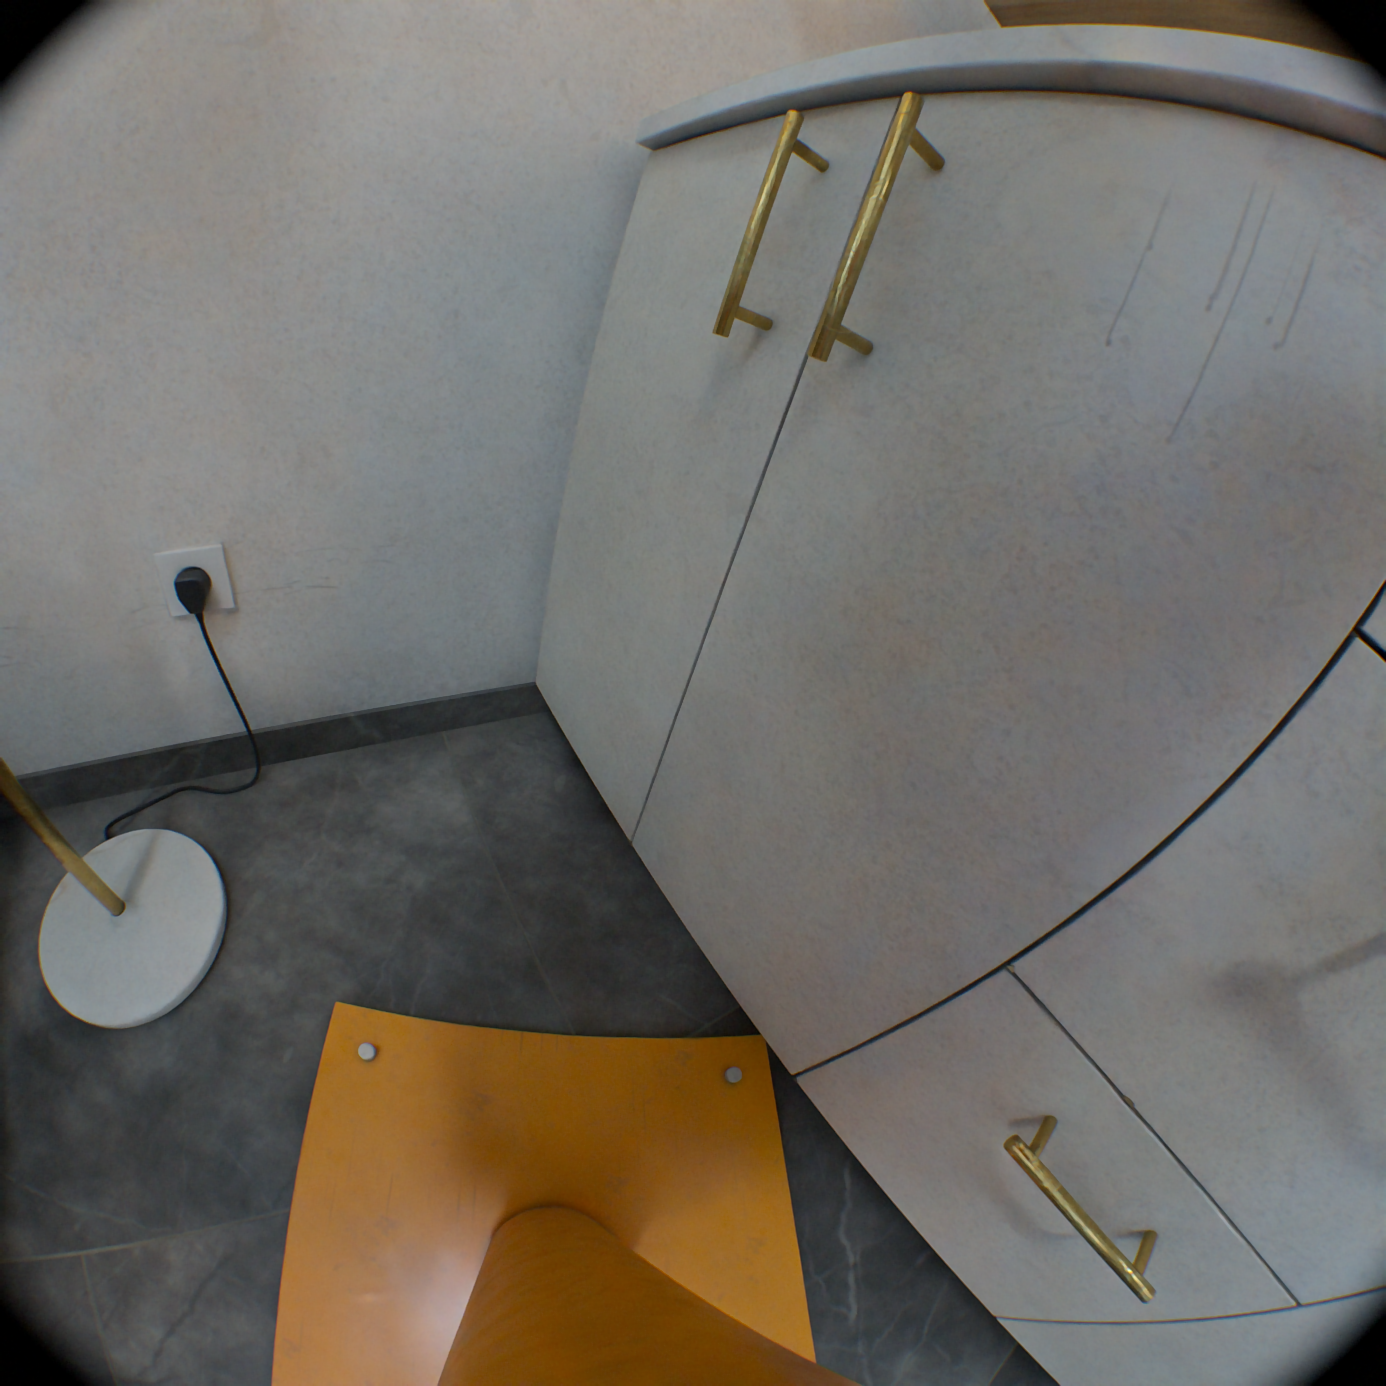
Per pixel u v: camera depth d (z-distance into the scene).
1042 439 0.188
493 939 0.543
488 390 0.491
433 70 0.218
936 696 0.262
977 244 0.177
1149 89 0.076
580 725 0.661
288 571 0.481
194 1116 0.255
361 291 0.342
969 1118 0.260
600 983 0.541
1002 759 0.235
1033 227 0.153
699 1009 0.547
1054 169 0.131
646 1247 0.310
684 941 0.618
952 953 0.270
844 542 0.293
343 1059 0.365
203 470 0.353
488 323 0.438
